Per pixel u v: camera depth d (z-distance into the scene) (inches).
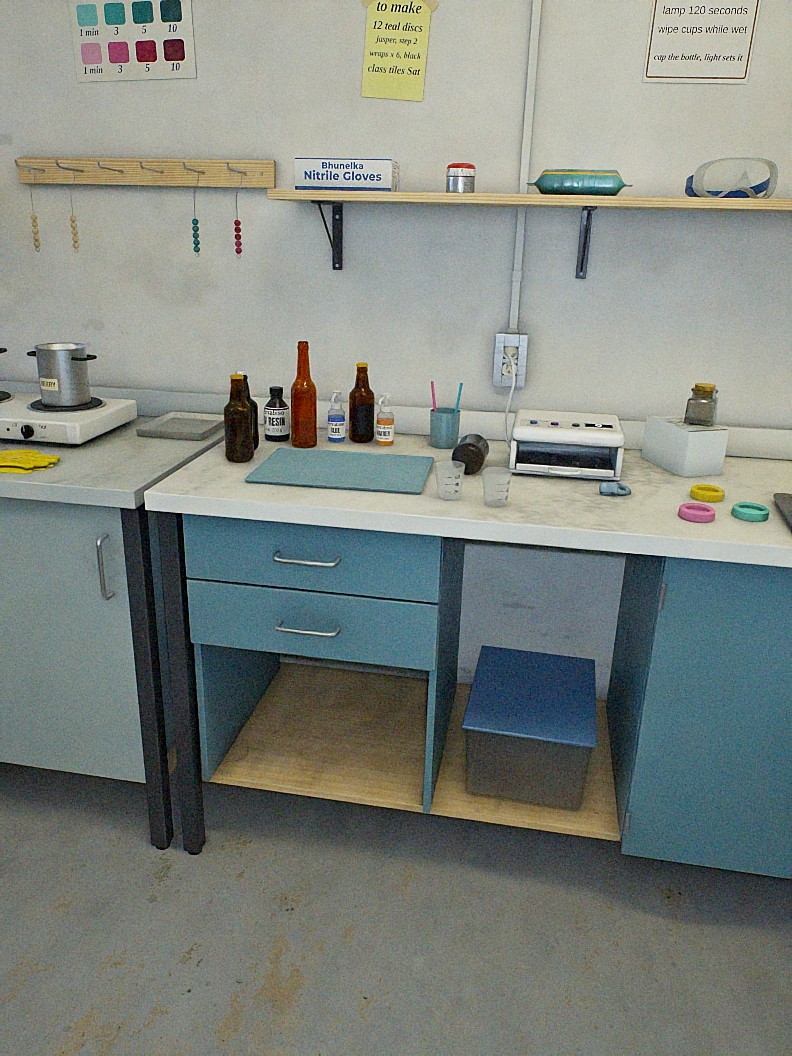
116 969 63.78
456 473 68.92
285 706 84.76
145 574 66.44
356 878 73.24
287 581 63.93
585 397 77.78
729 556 55.58
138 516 64.47
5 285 84.92
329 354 80.99
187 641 68.10
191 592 65.89
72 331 85.23
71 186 80.20
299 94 73.59
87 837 77.26
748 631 58.36
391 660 64.55
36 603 69.09
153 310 82.85
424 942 66.89
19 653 71.20
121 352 85.00
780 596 57.09
